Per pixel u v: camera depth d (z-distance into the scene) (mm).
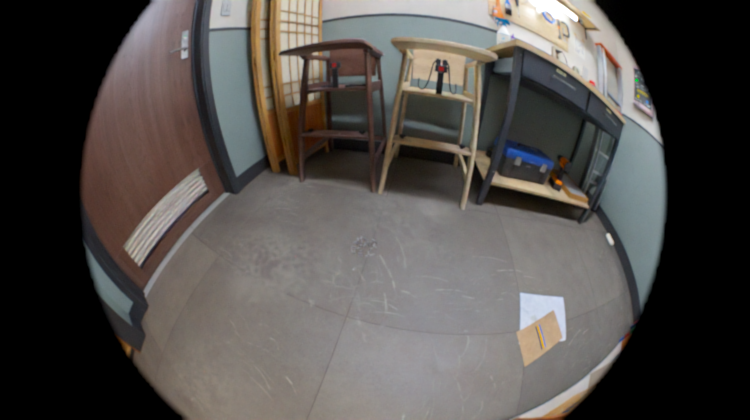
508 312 452
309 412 215
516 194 1037
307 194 1002
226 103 747
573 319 300
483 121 1065
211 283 500
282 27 625
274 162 1139
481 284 568
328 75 1019
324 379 320
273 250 686
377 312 513
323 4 781
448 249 714
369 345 422
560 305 387
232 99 780
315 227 807
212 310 410
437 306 520
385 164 925
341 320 485
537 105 837
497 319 442
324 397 269
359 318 494
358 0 743
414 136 1282
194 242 642
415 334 447
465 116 1088
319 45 523
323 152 1452
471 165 797
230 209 871
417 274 627
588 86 307
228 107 772
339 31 916
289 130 995
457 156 1208
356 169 1228
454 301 528
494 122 1040
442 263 661
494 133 1085
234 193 980
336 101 1257
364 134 908
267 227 788
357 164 1285
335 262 666
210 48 467
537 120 897
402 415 224
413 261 674
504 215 872
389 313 509
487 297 520
